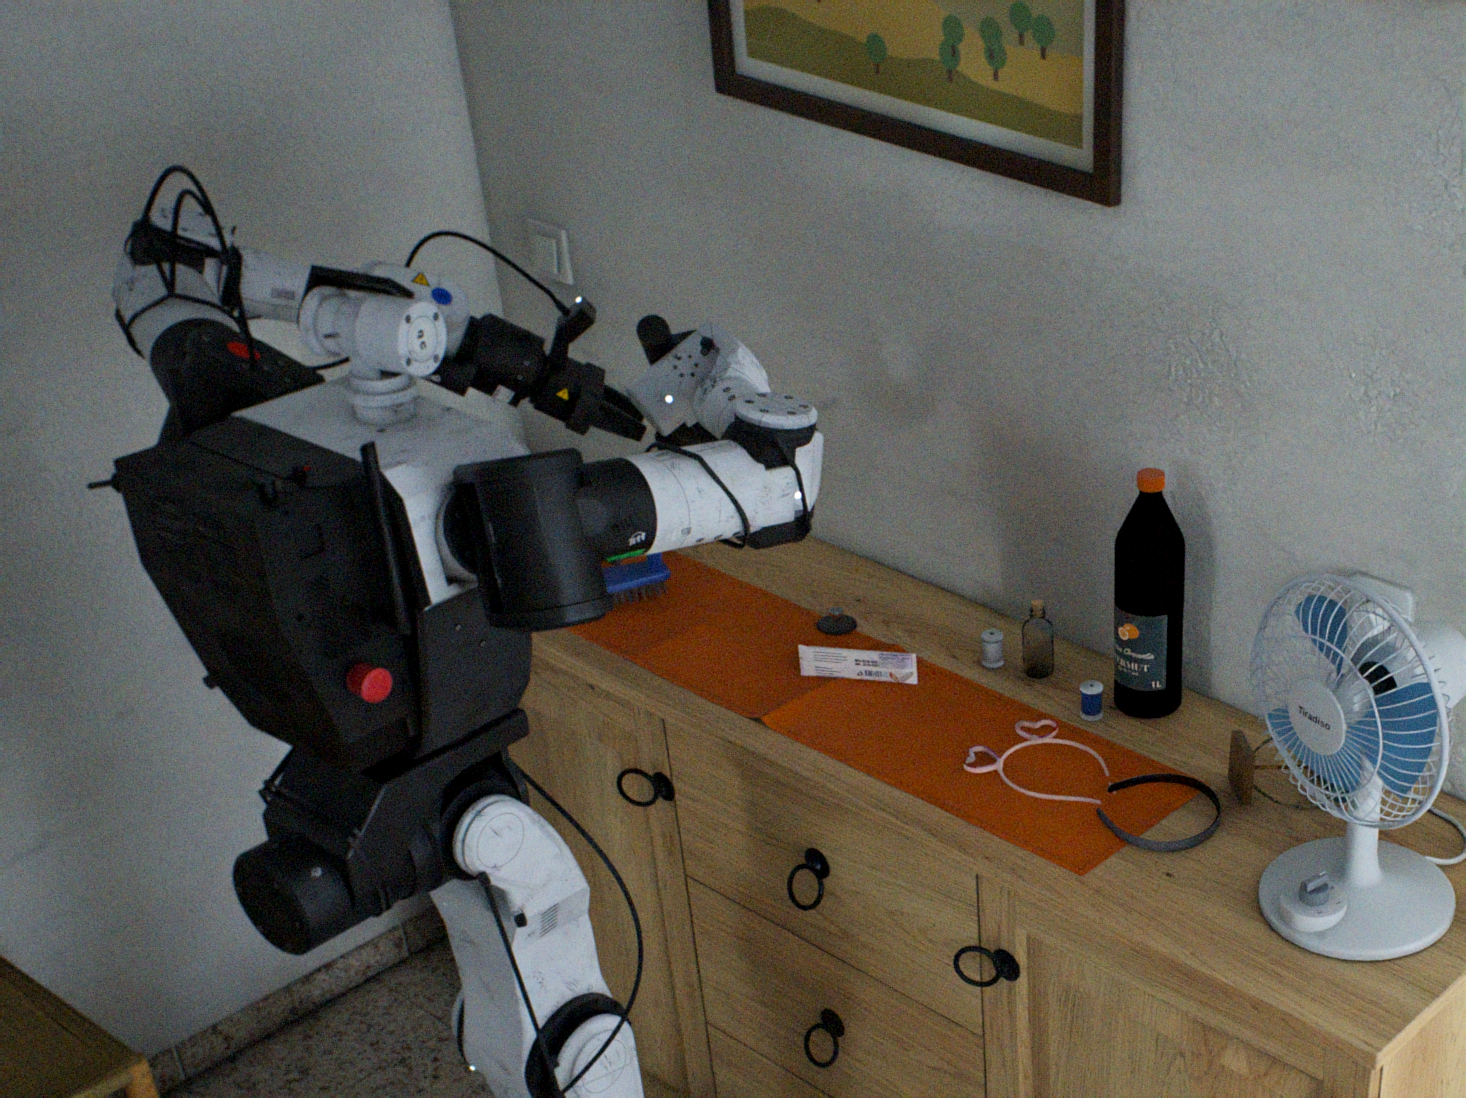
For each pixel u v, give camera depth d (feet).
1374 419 7.245
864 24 7.920
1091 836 7.500
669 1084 9.809
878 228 8.392
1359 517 7.477
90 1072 8.317
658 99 8.898
